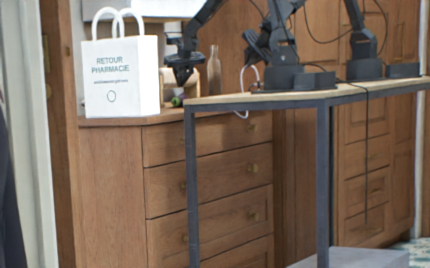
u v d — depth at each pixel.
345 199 4.085
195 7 3.372
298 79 2.724
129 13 3.044
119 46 2.786
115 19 2.904
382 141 4.411
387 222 4.568
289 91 2.742
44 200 1.509
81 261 1.908
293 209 3.637
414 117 4.768
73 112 1.848
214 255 3.229
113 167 2.892
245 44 3.552
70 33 1.821
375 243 4.451
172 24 3.649
